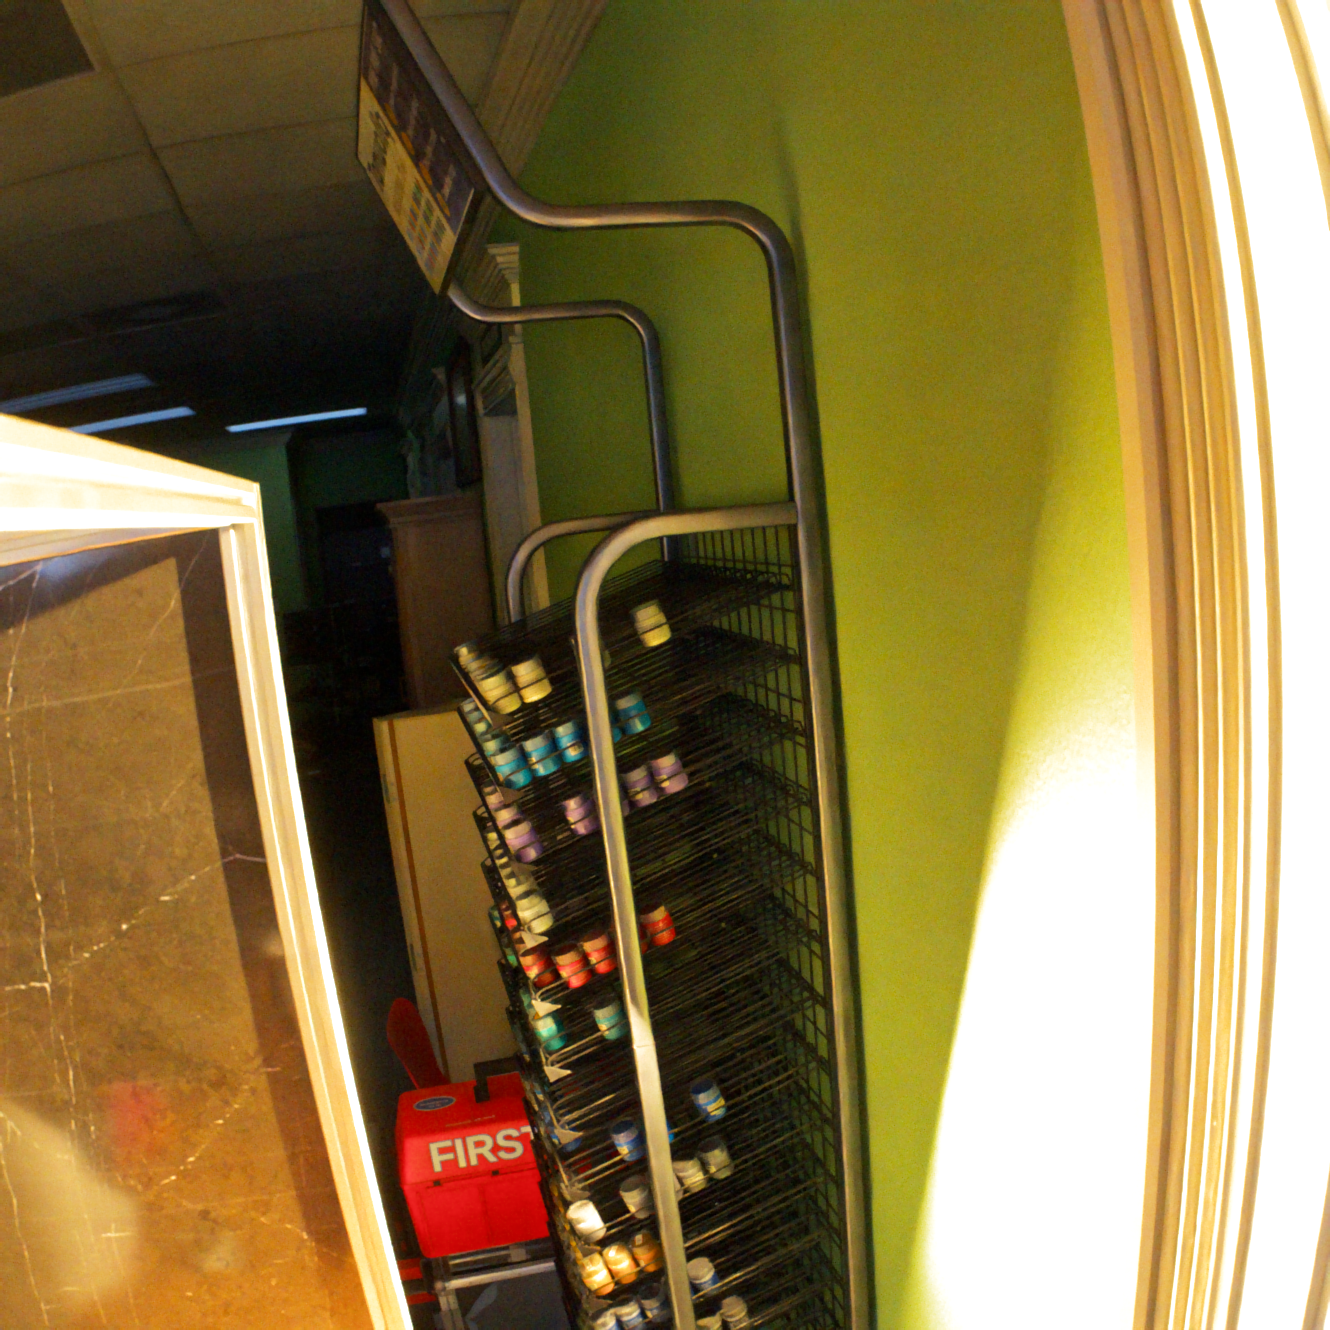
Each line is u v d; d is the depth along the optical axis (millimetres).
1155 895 762
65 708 888
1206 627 687
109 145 2328
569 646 1391
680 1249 1396
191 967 951
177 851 932
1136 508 716
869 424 1145
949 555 1032
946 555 1038
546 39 2088
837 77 1058
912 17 893
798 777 1512
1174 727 736
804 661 1316
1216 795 708
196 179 2793
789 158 1213
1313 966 698
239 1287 1012
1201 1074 749
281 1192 1005
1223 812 694
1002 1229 1111
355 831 7331
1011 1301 1107
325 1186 1014
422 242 1548
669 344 1782
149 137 2361
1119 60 632
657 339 1781
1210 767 705
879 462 1138
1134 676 748
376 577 12286
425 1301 2335
